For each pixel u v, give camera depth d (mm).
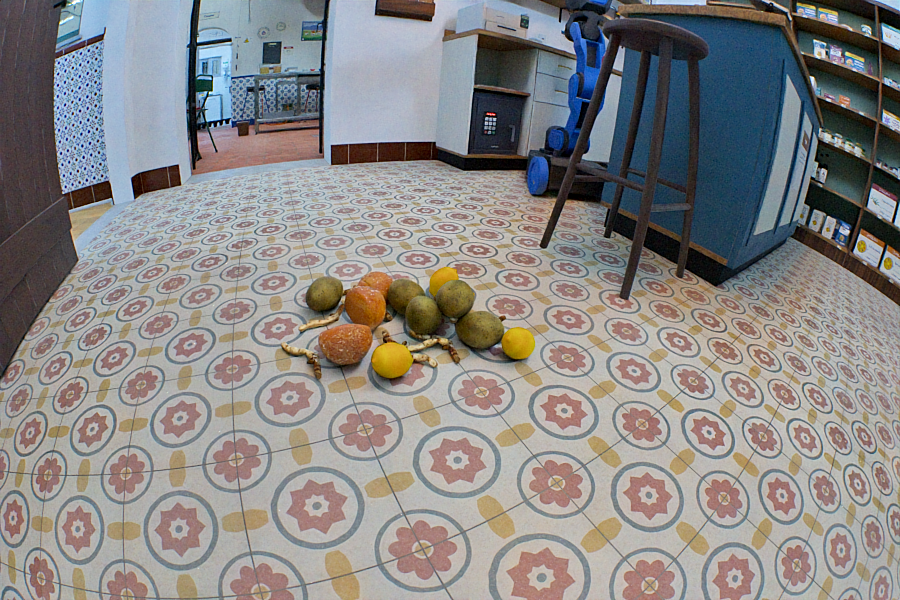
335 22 1693
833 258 1631
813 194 1878
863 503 217
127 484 276
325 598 245
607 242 1255
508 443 472
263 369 547
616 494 389
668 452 446
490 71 2320
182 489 310
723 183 898
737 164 837
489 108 2065
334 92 1916
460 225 1261
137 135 1373
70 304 565
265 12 5029
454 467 431
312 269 884
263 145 3063
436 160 2453
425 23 1949
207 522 284
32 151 417
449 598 267
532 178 1783
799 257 1517
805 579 169
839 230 1591
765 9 619
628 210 1272
